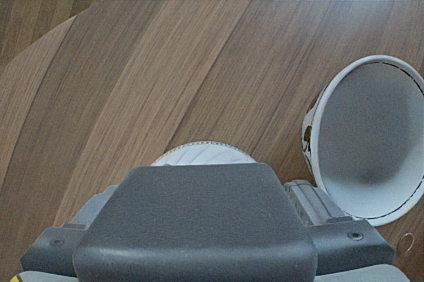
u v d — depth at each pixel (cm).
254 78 17.7
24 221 17.4
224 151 16.4
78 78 16.8
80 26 16.4
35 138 16.9
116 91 17.1
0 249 17.4
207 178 5.6
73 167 17.3
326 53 18.0
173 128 17.6
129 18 16.7
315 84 18.1
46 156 17.1
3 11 82.5
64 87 16.8
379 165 16.5
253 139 18.1
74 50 16.6
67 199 17.5
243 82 17.7
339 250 6.4
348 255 6.1
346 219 8.8
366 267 5.7
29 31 84.9
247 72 17.7
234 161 15.4
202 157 15.4
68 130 17.1
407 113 14.6
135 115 17.4
